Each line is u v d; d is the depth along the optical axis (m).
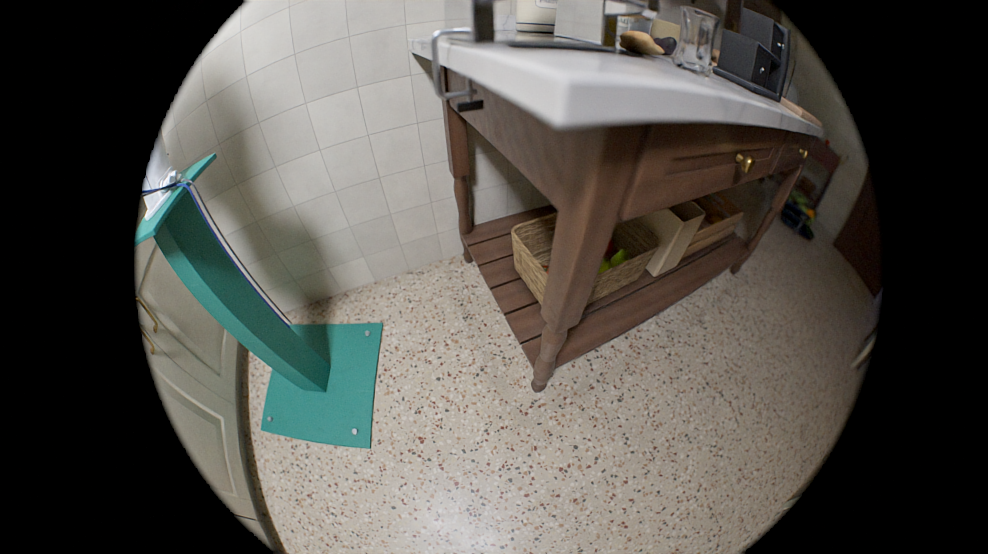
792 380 0.777
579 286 0.428
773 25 0.260
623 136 0.254
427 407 0.803
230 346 0.718
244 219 0.681
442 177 0.950
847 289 1.093
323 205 0.810
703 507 0.536
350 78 0.596
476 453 0.715
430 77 0.696
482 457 0.707
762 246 1.343
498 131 0.480
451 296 1.092
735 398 0.779
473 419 0.785
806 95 1.291
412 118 0.761
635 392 0.836
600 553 0.492
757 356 0.882
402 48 0.602
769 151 0.430
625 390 0.843
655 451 0.697
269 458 0.595
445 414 0.791
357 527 0.514
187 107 0.335
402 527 0.541
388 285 1.120
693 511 0.535
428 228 1.074
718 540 0.423
